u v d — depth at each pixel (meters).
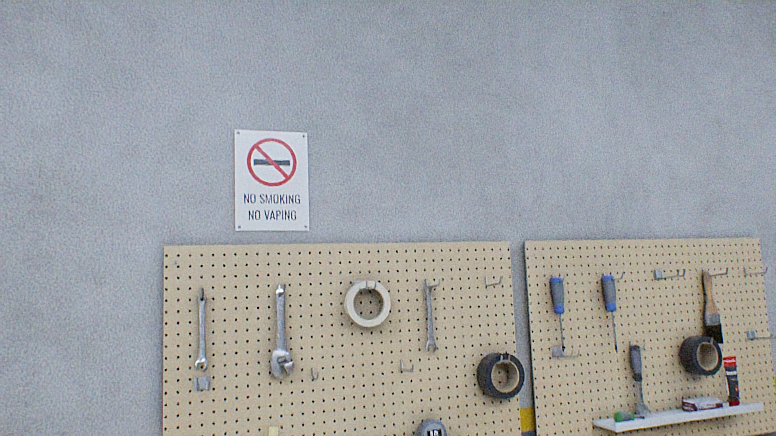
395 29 1.643
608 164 1.834
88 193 1.335
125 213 1.356
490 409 1.575
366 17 1.618
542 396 1.632
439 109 1.659
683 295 1.840
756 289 1.945
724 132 2.015
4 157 1.288
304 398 1.417
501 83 1.738
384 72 1.616
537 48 1.796
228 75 1.472
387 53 1.626
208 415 1.341
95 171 1.345
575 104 1.819
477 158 1.681
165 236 1.378
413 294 1.541
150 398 1.327
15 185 1.288
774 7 2.174
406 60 1.643
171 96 1.421
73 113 1.344
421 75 1.653
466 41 1.715
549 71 1.801
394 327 1.513
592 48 1.867
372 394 1.473
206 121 1.441
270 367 1.399
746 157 2.035
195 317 1.357
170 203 1.391
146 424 1.318
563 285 1.698
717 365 1.775
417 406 1.509
